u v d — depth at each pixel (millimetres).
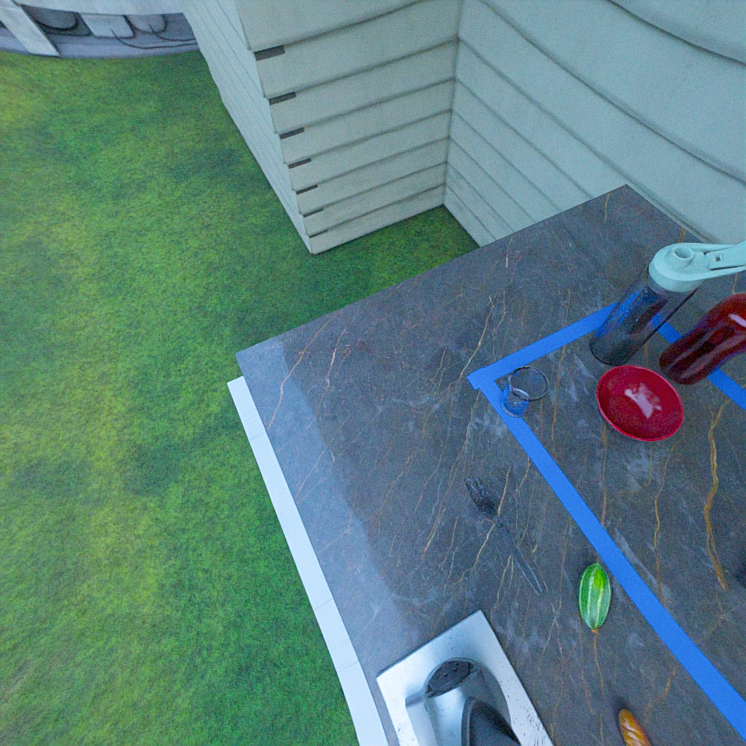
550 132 1232
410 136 1643
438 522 592
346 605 546
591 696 497
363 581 559
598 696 497
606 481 611
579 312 757
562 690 499
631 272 798
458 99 1563
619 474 615
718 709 500
